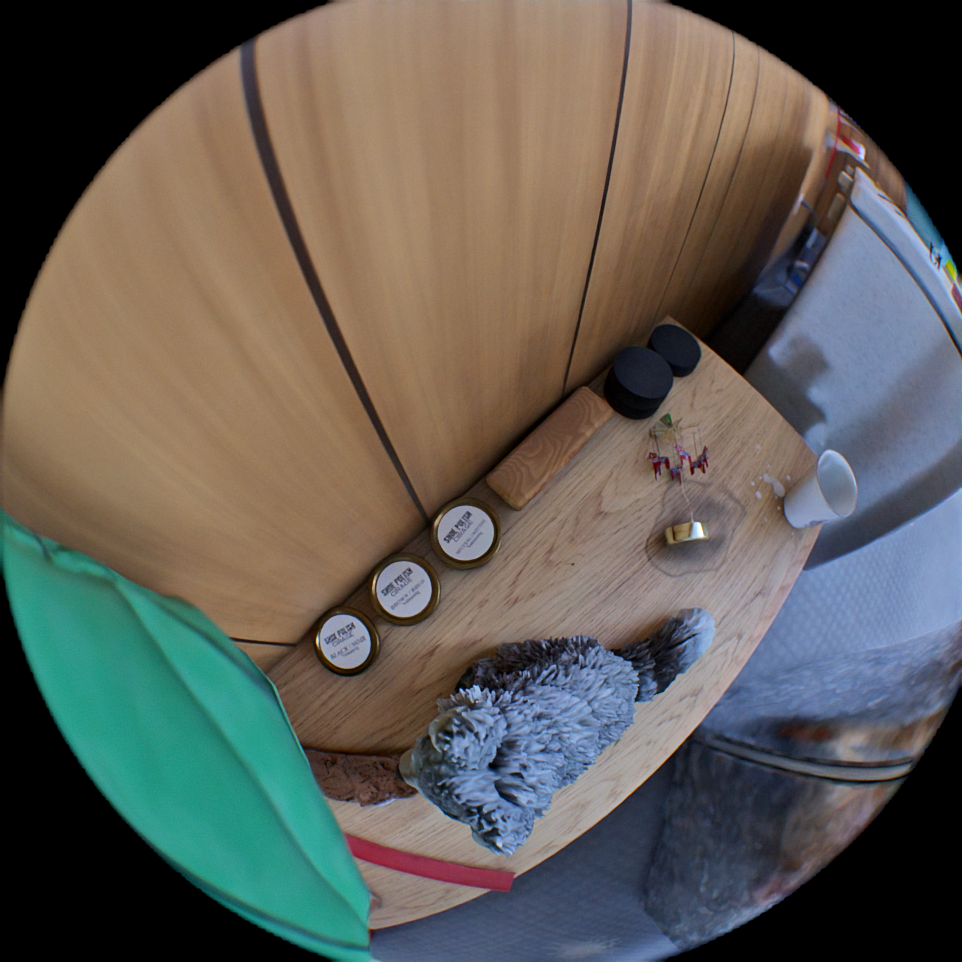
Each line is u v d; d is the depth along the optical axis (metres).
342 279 0.151
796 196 0.737
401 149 0.116
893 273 0.253
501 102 0.119
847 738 0.240
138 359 0.094
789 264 1.345
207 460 0.156
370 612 0.419
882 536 0.531
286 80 0.055
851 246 0.299
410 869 0.295
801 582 0.854
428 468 0.350
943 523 0.883
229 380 0.140
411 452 0.308
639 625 0.414
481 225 0.183
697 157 0.256
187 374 0.119
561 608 0.422
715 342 1.123
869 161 0.555
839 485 0.395
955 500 0.920
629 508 0.461
